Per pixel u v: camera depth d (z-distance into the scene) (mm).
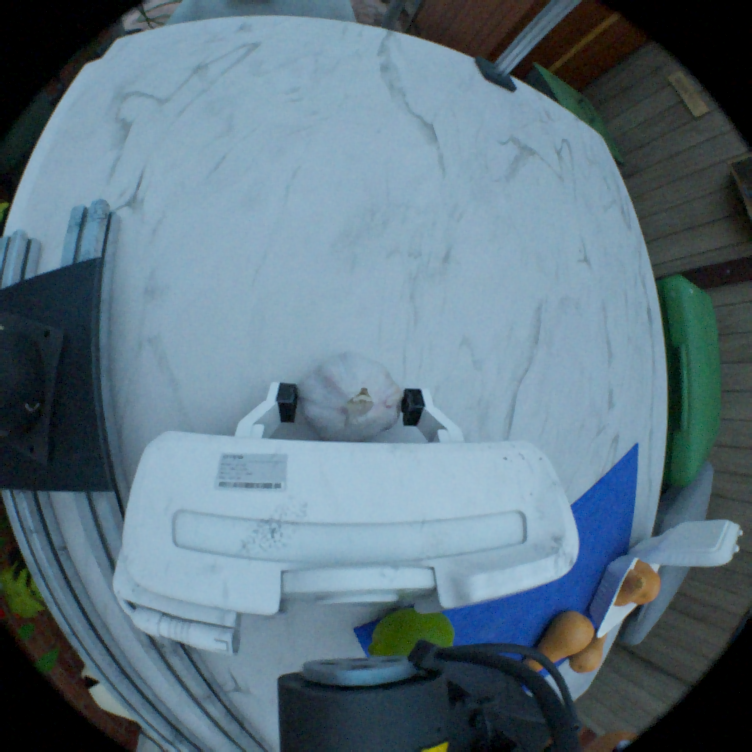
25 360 80
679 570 381
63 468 102
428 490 112
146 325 152
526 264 248
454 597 78
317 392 151
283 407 152
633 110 551
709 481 458
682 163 481
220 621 72
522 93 281
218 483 100
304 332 185
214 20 139
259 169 173
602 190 325
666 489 522
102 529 117
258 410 142
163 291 155
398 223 206
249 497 99
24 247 96
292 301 182
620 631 437
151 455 102
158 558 73
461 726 51
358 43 197
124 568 74
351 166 195
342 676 57
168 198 153
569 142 307
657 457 367
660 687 399
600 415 286
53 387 99
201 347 164
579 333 273
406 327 207
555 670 67
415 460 122
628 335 318
